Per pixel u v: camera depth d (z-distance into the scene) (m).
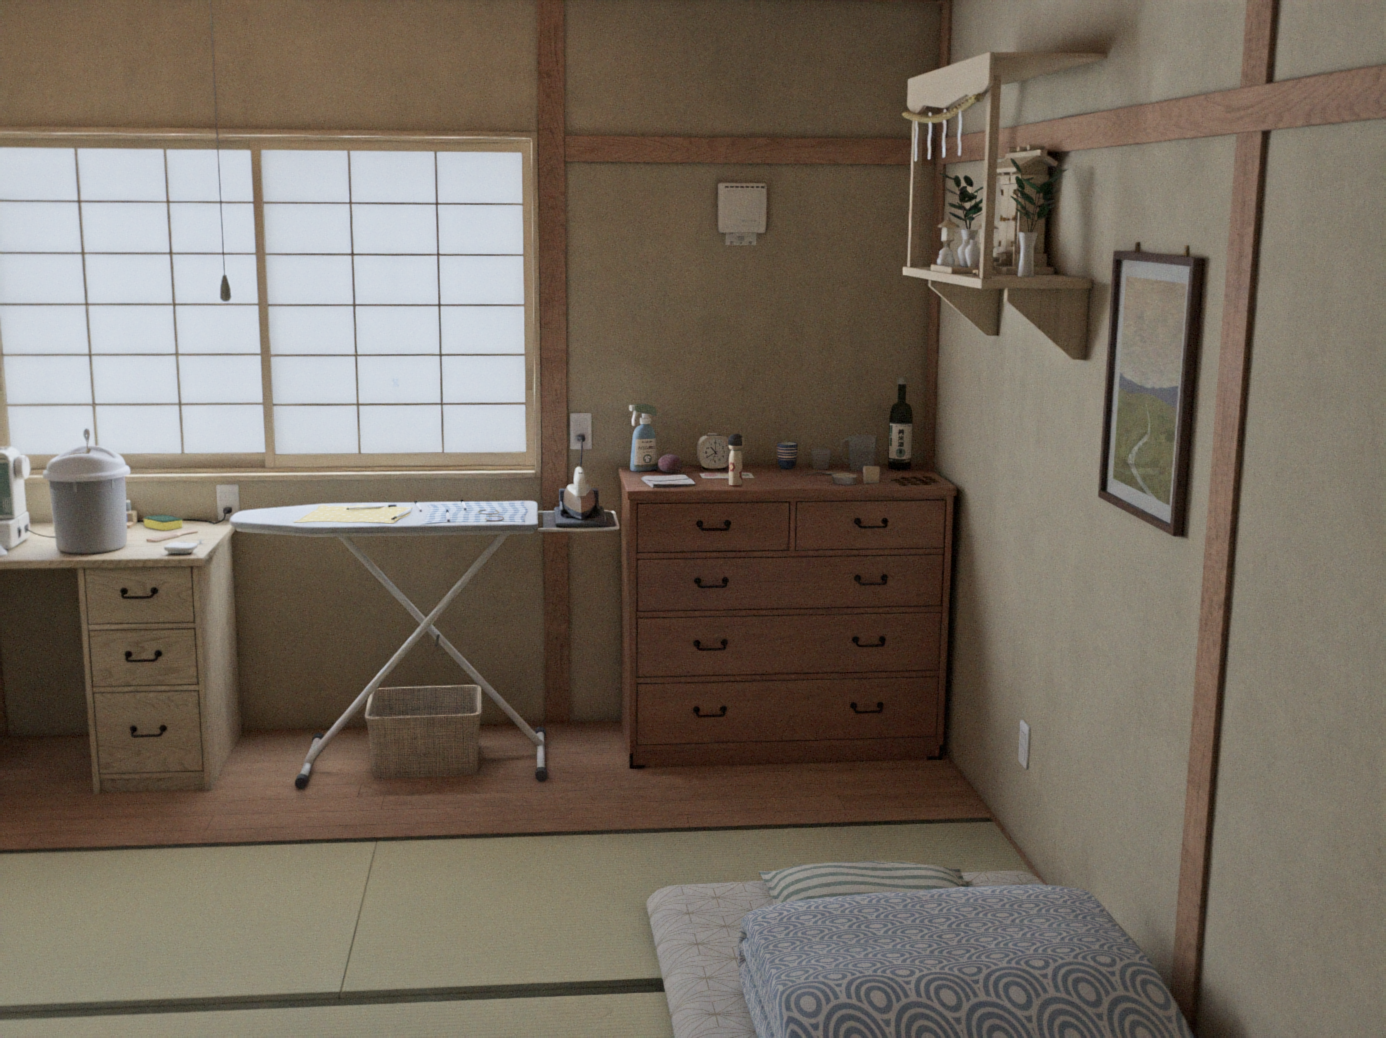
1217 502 2.906
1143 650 3.299
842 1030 2.736
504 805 4.440
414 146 4.757
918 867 3.680
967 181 4.133
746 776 4.679
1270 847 2.739
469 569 4.621
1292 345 2.636
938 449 4.947
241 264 4.835
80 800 4.457
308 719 5.072
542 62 4.719
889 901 3.185
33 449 4.886
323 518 4.537
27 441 4.880
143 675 4.451
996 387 4.320
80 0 4.564
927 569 4.702
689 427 5.001
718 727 4.739
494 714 5.131
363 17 4.651
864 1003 2.799
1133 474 3.313
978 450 4.502
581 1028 3.236
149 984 3.407
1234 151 2.843
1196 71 3.001
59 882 3.917
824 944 3.007
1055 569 3.850
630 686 4.685
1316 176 2.548
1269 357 2.719
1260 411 2.755
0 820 4.308
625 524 4.777
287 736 5.005
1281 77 2.662
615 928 3.686
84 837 4.196
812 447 5.054
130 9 4.583
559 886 3.913
